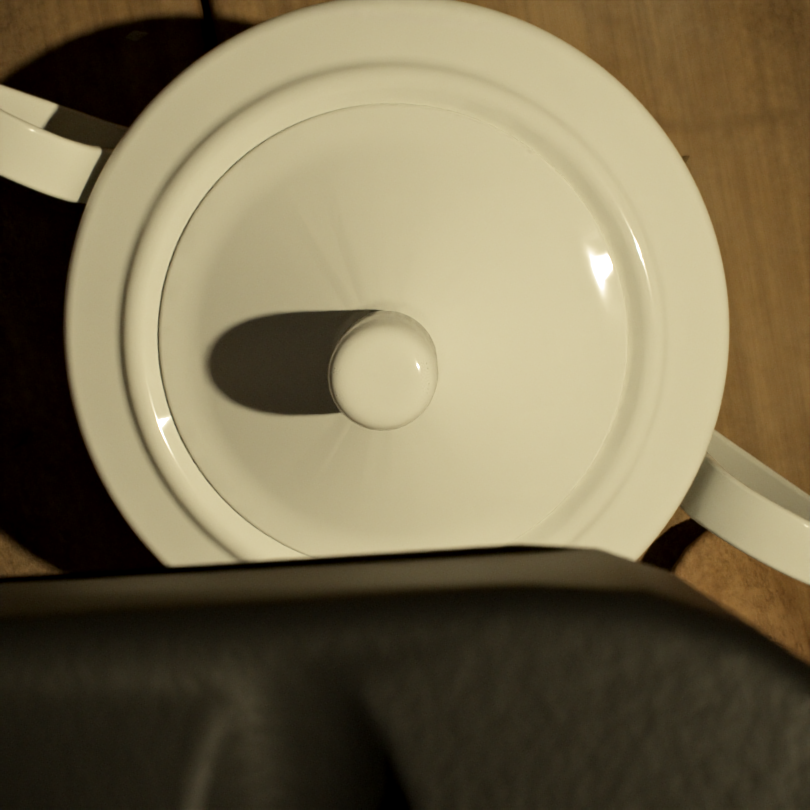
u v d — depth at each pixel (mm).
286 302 323
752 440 403
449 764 52
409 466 327
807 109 394
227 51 332
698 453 339
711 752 52
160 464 337
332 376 300
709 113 395
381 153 326
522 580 59
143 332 334
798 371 401
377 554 76
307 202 325
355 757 53
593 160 328
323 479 330
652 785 52
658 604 52
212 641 52
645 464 336
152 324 334
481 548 76
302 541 338
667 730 52
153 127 334
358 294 319
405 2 330
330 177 326
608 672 52
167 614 53
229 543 339
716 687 52
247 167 329
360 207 323
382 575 66
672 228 332
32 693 52
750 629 52
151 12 396
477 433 326
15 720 52
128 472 341
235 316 328
